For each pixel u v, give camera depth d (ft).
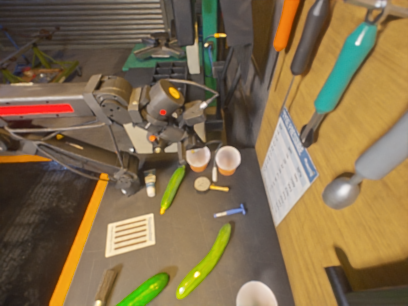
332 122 0.885
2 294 3.761
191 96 3.556
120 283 1.458
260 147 2.110
